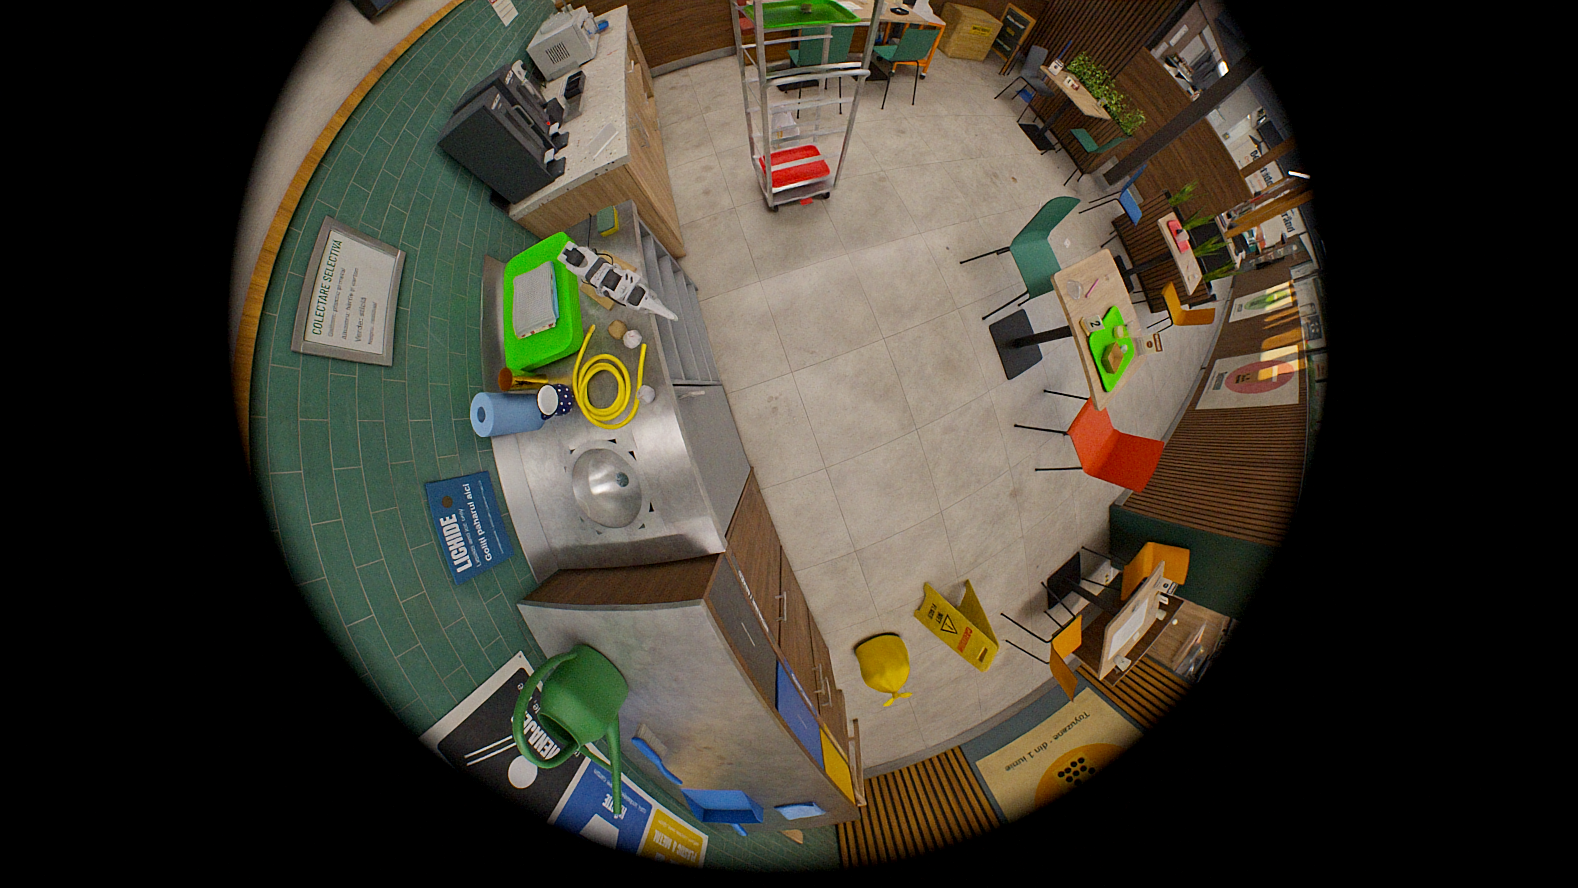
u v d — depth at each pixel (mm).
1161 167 1444
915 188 1875
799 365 1599
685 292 1368
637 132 1178
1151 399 1433
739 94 2144
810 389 1568
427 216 458
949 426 1499
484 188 711
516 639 296
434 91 397
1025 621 1085
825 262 1738
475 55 541
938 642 1124
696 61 2292
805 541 1367
